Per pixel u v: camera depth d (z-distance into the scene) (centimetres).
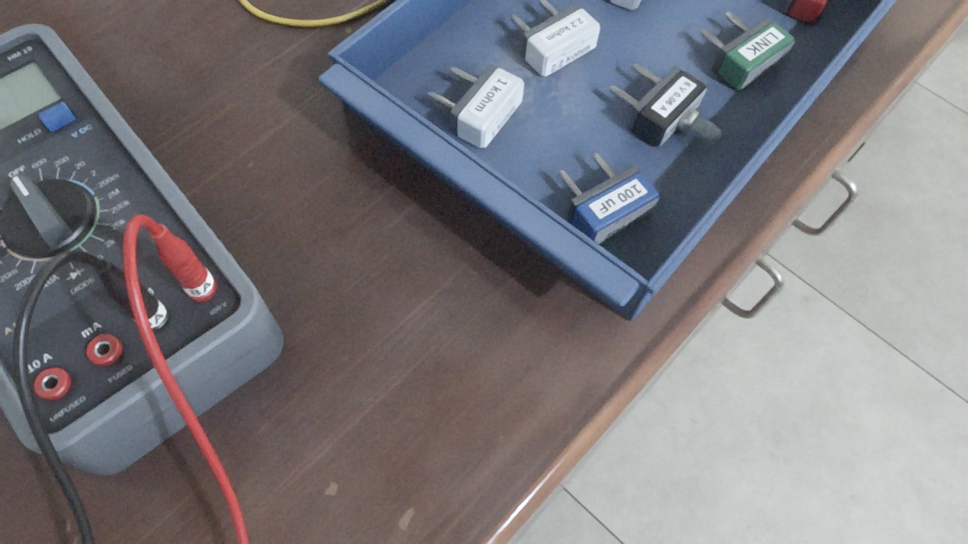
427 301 30.1
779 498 114.2
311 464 26.9
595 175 32.8
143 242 26.5
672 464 116.0
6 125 28.8
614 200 30.3
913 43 38.0
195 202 31.8
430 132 29.8
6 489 26.0
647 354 29.4
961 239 137.6
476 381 28.6
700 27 37.3
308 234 31.3
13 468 26.4
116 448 25.0
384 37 33.3
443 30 36.4
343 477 26.7
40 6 36.6
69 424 23.4
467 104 32.5
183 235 26.7
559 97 34.8
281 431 27.4
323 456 27.0
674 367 123.5
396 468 27.0
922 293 132.0
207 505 26.1
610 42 36.6
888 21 38.6
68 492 20.2
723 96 35.3
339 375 28.5
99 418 23.2
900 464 117.5
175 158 32.8
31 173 27.7
